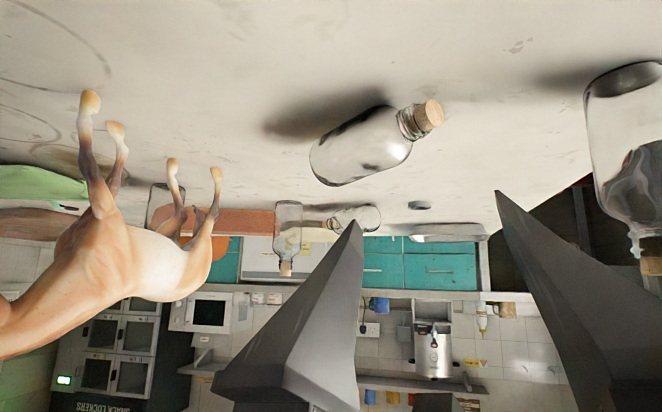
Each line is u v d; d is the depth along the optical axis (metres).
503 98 0.205
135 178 0.393
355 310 0.145
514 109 0.217
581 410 0.108
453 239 0.689
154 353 2.117
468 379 2.021
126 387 2.221
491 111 0.221
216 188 0.346
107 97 0.217
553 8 0.138
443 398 0.092
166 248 0.255
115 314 2.224
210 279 1.968
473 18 0.145
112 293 0.219
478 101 0.209
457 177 0.356
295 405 0.108
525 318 2.121
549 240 0.103
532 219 0.114
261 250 1.964
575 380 0.102
